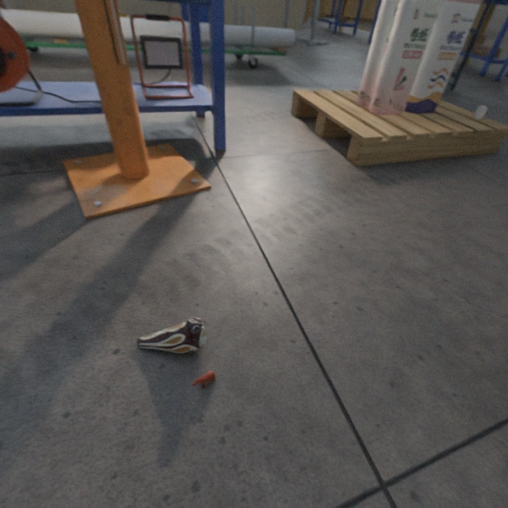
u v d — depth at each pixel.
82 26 0.852
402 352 0.700
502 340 0.750
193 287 0.795
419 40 1.446
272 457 0.521
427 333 0.747
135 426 0.539
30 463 0.487
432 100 1.702
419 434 0.569
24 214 0.964
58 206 1.011
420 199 1.260
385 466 0.525
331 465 0.520
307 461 0.521
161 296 0.763
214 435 0.539
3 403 0.549
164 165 1.268
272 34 2.835
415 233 1.069
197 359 0.645
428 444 0.558
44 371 0.598
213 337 0.688
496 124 1.696
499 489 0.514
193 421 0.553
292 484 0.495
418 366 0.676
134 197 1.067
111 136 1.061
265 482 0.494
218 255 0.896
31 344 0.638
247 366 0.642
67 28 2.312
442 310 0.808
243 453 0.522
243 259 0.892
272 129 1.739
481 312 0.814
